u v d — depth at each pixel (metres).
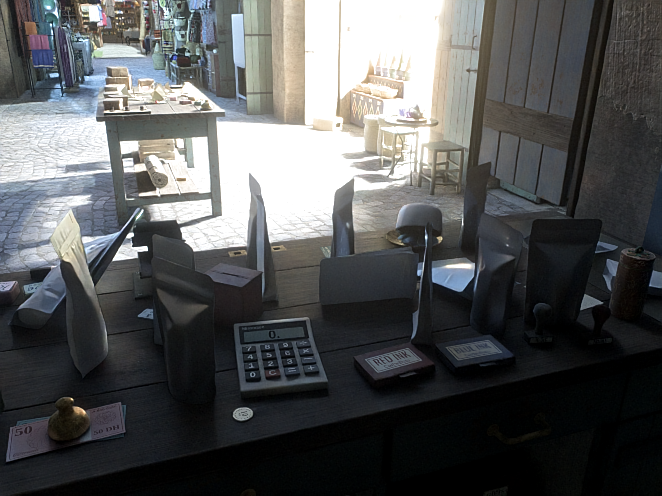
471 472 1.190
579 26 1.496
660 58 1.284
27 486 0.651
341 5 7.567
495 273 0.941
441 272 1.136
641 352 0.934
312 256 1.299
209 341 0.761
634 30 1.337
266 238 1.049
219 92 10.962
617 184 1.436
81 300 0.828
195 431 0.741
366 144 6.299
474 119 4.825
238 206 4.477
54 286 0.977
